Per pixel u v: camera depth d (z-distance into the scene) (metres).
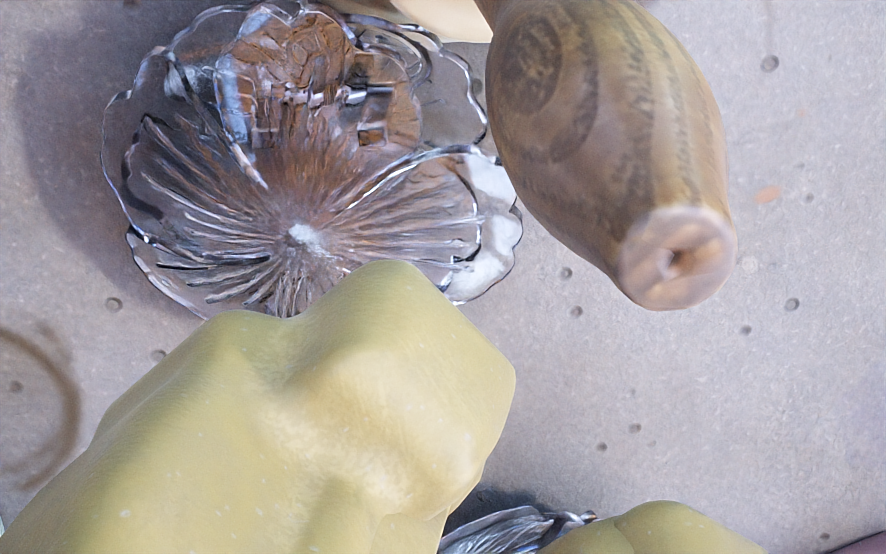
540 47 0.145
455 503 0.093
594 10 0.147
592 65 0.137
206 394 0.081
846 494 0.371
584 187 0.130
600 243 0.128
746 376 0.342
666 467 0.356
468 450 0.085
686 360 0.337
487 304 0.318
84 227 0.292
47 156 0.281
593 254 0.130
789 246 0.322
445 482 0.084
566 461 0.350
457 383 0.086
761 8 0.286
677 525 0.101
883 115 0.305
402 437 0.084
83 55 0.270
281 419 0.083
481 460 0.086
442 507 0.086
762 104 0.299
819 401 0.351
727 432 0.352
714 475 0.360
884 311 0.337
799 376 0.345
